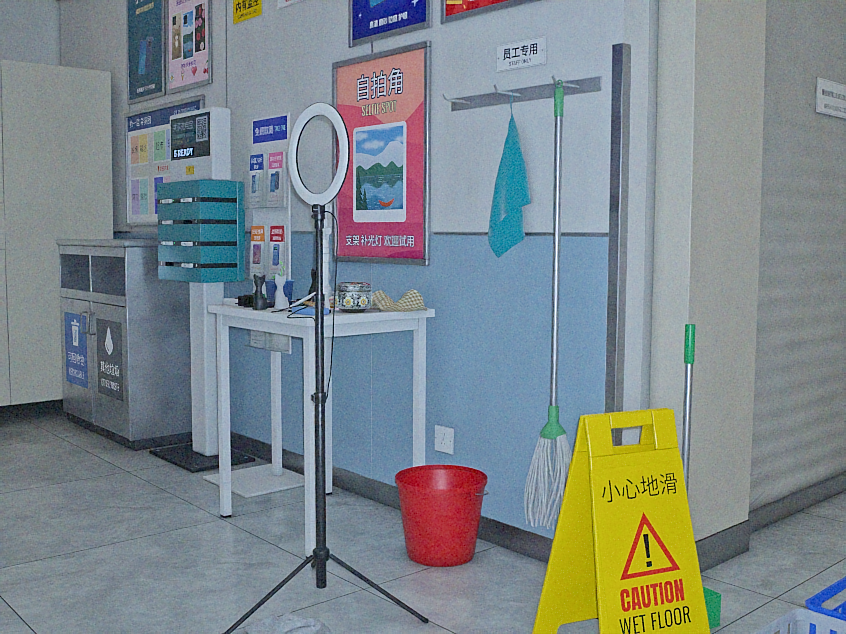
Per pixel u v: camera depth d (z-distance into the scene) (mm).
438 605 2375
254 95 3792
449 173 2917
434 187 2975
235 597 2414
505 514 2807
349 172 3309
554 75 2567
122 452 3996
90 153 4725
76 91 4651
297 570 2290
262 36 3722
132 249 3949
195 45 4148
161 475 3625
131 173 4753
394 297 3160
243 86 3856
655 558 1898
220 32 3982
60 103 4601
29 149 4514
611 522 1874
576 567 2054
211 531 2950
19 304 4536
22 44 5338
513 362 2747
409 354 3115
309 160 3510
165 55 4396
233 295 4009
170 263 3904
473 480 2807
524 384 2718
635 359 2517
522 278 2701
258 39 3746
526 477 2732
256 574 2581
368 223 3240
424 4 2953
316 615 2305
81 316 4291
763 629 1488
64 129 4625
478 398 2871
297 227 3597
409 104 3037
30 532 2909
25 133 4495
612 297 2455
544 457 2508
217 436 3892
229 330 4054
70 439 4233
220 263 3701
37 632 2174
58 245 4565
